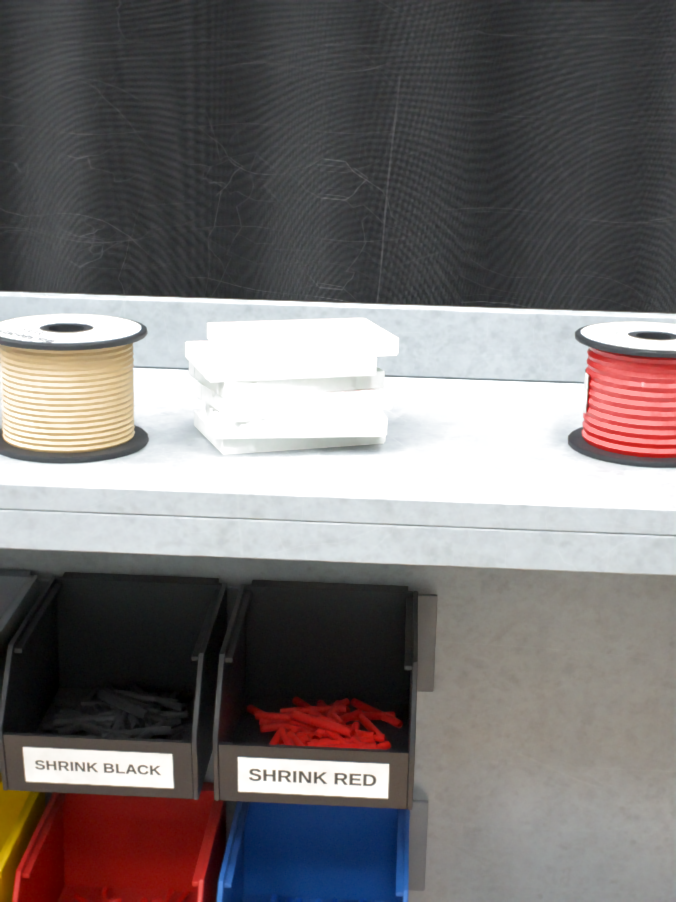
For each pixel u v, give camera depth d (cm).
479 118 103.7
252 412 69.6
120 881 94.8
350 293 101.4
